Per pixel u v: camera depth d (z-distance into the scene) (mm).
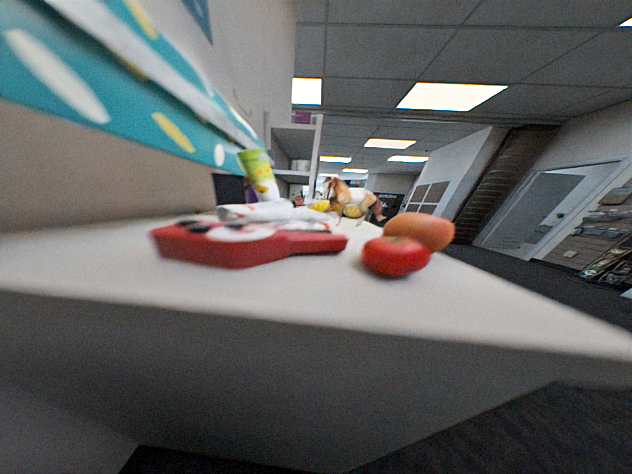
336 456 254
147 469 404
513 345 76
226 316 85
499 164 2693
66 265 116
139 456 399
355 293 108
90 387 177
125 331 103
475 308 101
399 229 181
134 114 165
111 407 218
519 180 2736
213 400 161
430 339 79
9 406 203
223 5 451
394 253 117
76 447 276
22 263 114
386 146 3958
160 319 92
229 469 413
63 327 108
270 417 174
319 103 2413
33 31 104
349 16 1262
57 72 116
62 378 169
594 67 1529
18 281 94
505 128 2618
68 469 270
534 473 443
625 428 556
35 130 191
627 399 648
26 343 128
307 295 102
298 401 141
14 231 181
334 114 2608
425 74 1753
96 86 136
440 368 92
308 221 298
